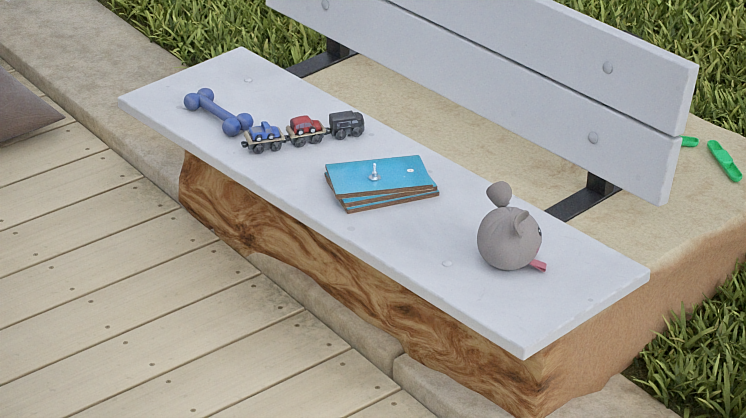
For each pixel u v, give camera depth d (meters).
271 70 3.049
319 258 2.785
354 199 2.651
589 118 2.677
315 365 2.726
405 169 2.717
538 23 2.707
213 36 3.560
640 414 2.564
